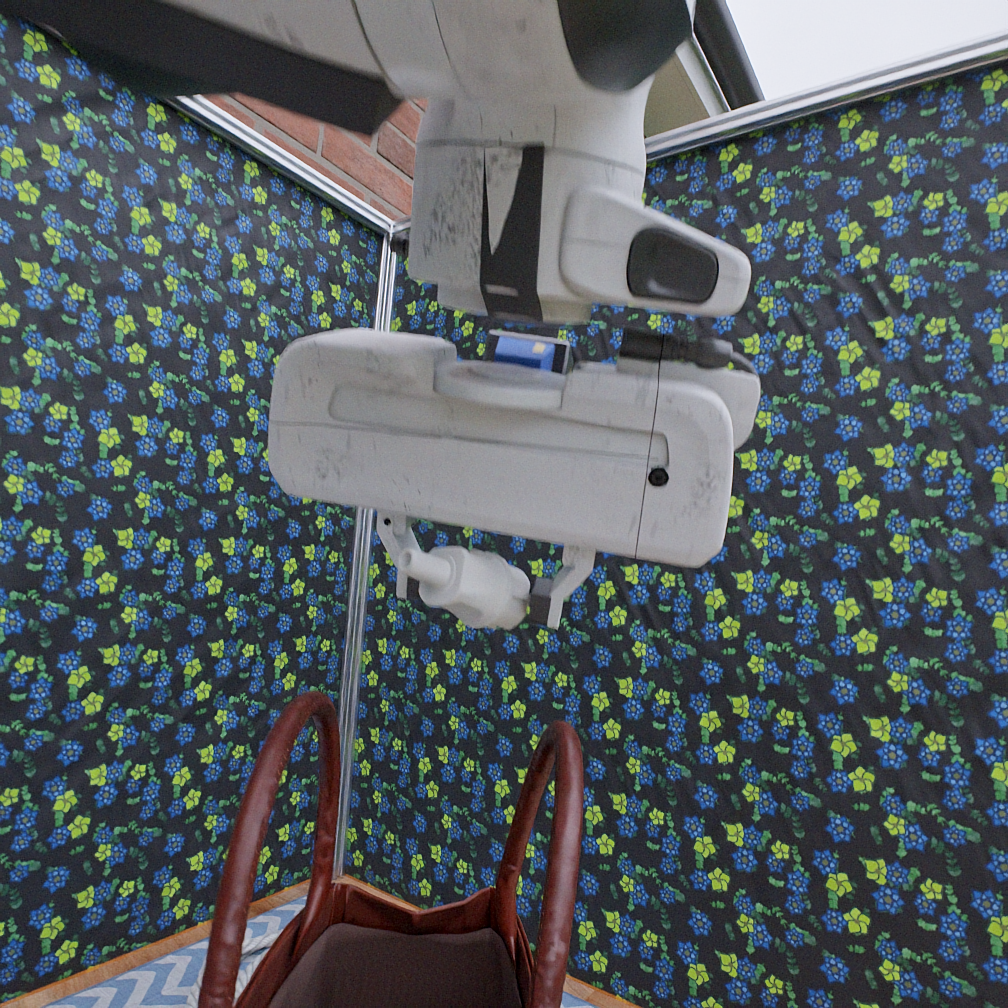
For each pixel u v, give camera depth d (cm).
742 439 26.9
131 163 67.1
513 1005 36.8
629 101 22.1
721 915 61.0
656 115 208.1
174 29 15.8
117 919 65.6
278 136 99.8
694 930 62.2
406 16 14.4
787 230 65.5
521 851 36.1
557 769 27.0
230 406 76.7
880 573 57.3
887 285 59.8
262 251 80.2
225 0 15.1
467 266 23.0
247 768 78.2
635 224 22.4
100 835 64.4
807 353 63.0
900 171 60.2
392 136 119.6
